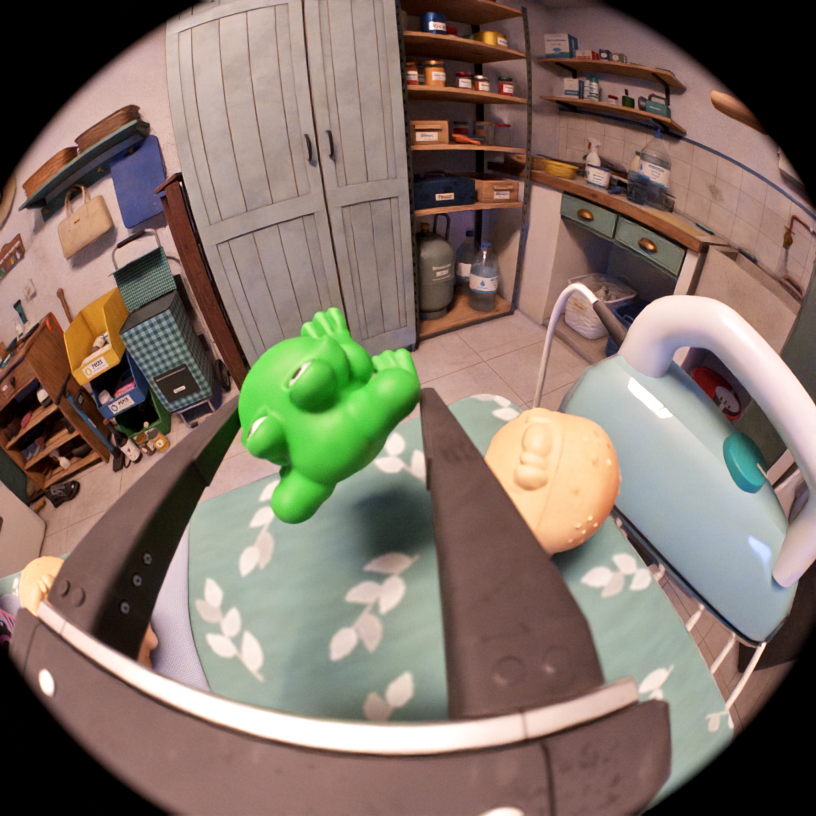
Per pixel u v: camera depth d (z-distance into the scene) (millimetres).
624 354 183
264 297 1151
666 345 151
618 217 1034
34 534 887
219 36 358
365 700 121
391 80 711
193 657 128
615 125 1064
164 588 155
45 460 1190
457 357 1676
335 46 542
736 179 604
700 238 743
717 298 754
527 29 599
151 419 1508
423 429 94
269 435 92
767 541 91
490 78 1101
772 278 659
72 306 1015
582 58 780
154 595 54
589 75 926
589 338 1659
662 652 112
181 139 585
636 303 1469
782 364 81
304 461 97
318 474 98
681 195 988
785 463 606
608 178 1059
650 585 142
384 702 120
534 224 1522
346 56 589
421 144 1054
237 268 1020
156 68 441
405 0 501
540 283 1702
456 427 92
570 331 1721
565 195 1212
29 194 374
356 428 97
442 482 72
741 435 126
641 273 1525
